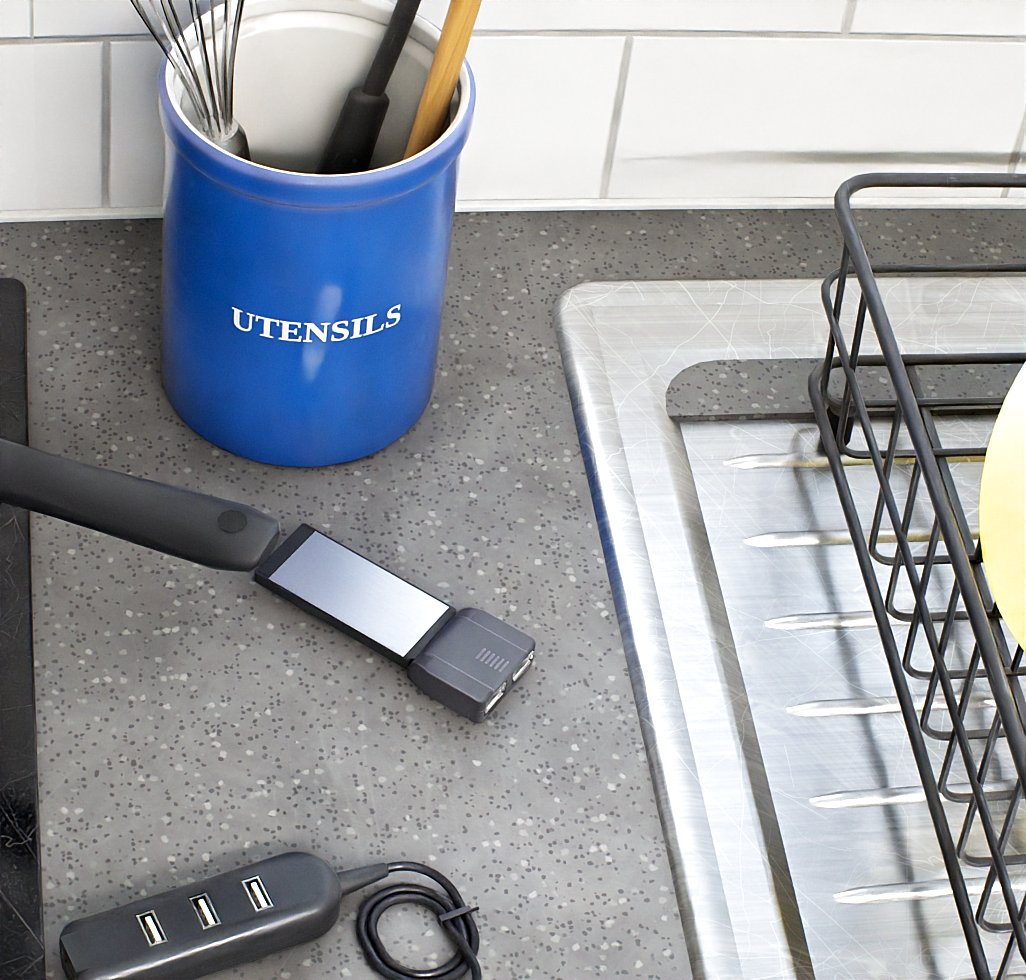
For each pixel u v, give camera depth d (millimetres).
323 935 955
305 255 1019
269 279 1030
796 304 1206
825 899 993
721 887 984
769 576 1100
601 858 991
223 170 995
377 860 980
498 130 1202
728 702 1045
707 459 1142
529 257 1212
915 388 1153
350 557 1067
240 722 1017
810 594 1096
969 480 1150
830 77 1203
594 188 1236
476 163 1215
